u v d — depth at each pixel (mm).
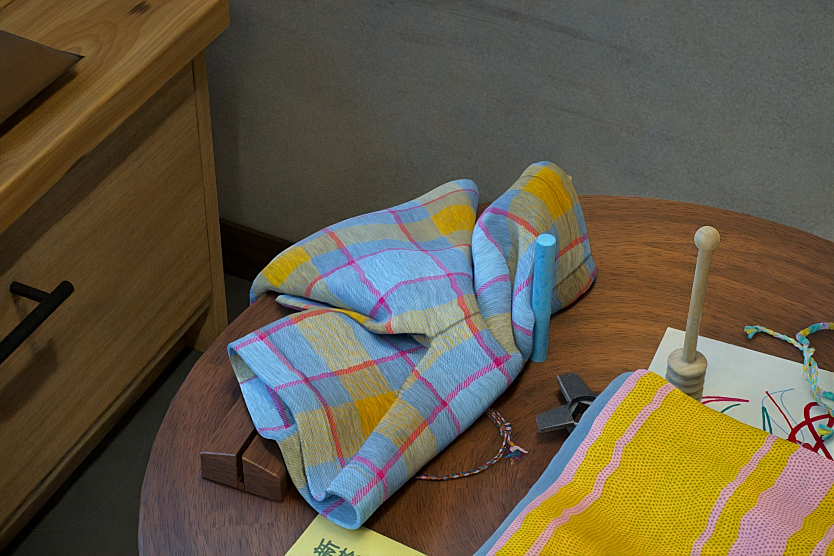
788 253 993
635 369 918
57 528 1555
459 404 872
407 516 837
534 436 879
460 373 878
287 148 1683
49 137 1294
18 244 1337
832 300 962
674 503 806
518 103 1521
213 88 1680
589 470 823
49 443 1471
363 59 1572
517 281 906
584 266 953
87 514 1568
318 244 962
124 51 1385
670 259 988
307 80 1618
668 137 1469
